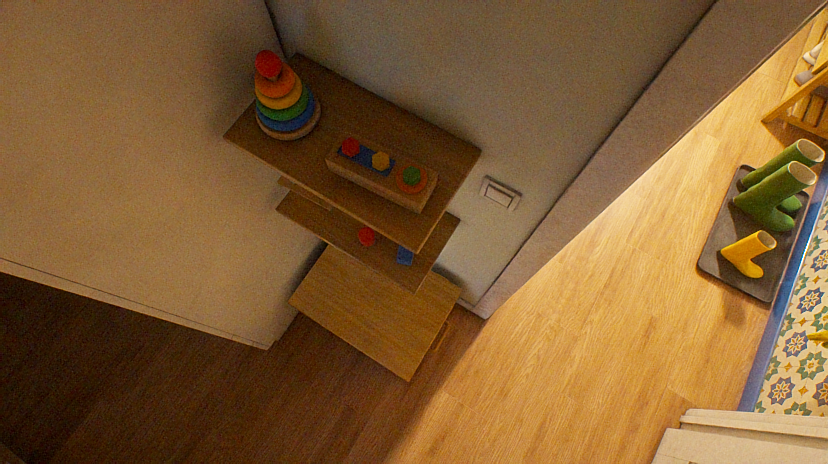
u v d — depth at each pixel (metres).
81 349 1.909
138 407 1.832
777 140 2.259
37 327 1.939
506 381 1.867
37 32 0.526
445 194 0.818
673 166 2.209
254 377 1.871
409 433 1.800
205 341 1.920
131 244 0.833
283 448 1.781
